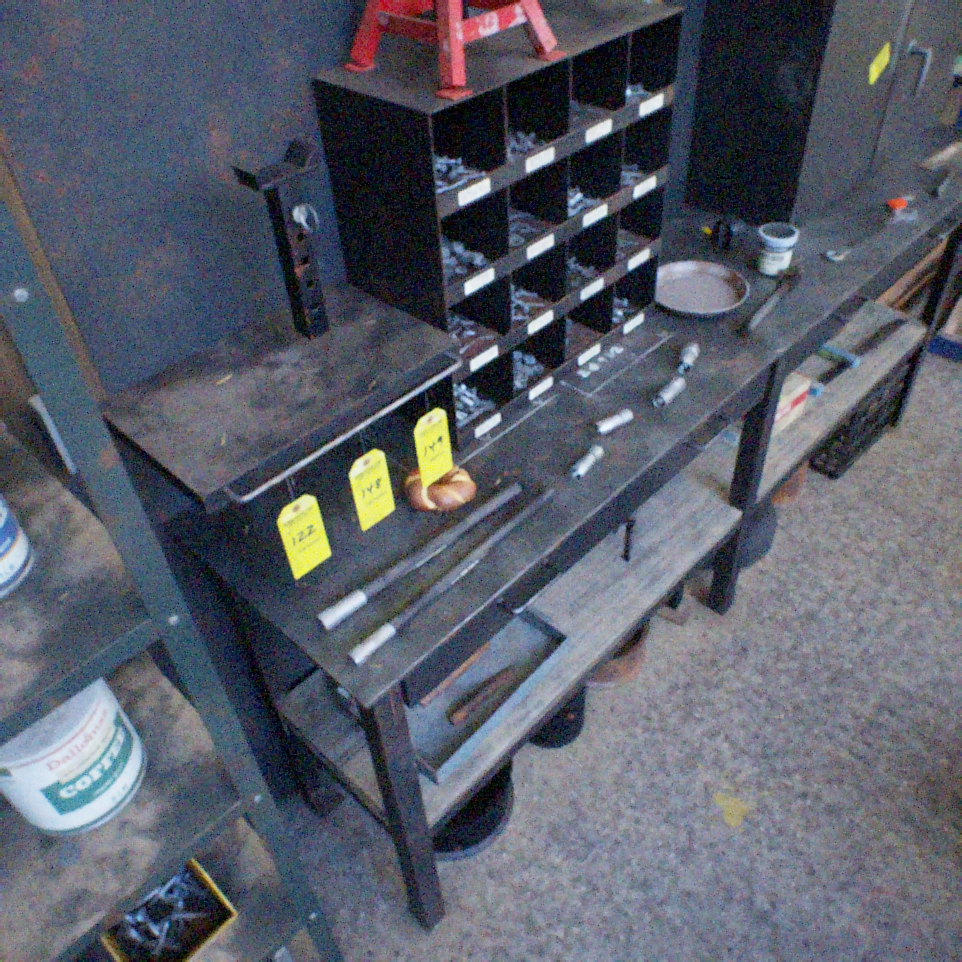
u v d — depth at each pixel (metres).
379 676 1.121
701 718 2.112
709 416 1.494
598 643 1.810
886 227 1.934
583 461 1.379
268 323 1.309
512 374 1.460
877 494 2.654
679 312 1.692
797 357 1.867
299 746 1.881
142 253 1.132
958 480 2.681
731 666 2.219
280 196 1.049
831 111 1.814
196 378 1.210
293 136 1.219
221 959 1.277
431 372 1.234
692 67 1.861
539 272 1.486
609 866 1.859
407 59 1.231
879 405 2.650
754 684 2.176
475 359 1.359
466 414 1.498
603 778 2.010
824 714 2.103
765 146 1.865
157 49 1.030
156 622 0.818
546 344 1.573
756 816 1.924
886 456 2.780
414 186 1.161
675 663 2.235
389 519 1.336
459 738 1.656
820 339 1.925
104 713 0.992
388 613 1.198
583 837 1.909
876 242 1.901
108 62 0.996
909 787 1.955
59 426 0.654
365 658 1.127
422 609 1.190
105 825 1.042
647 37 1.418
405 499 1.367
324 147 1.261
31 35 0.928
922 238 2.151
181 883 1.341
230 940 1.296
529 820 1.944
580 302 1.508
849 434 2.589
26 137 0.969
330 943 1.425
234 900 1.339
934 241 2.240
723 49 1.818
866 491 2.666
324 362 1.223
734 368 1.581
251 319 1.308
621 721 2.118
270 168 1.057
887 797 1.940
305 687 1.766
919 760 2.002
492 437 1.470
